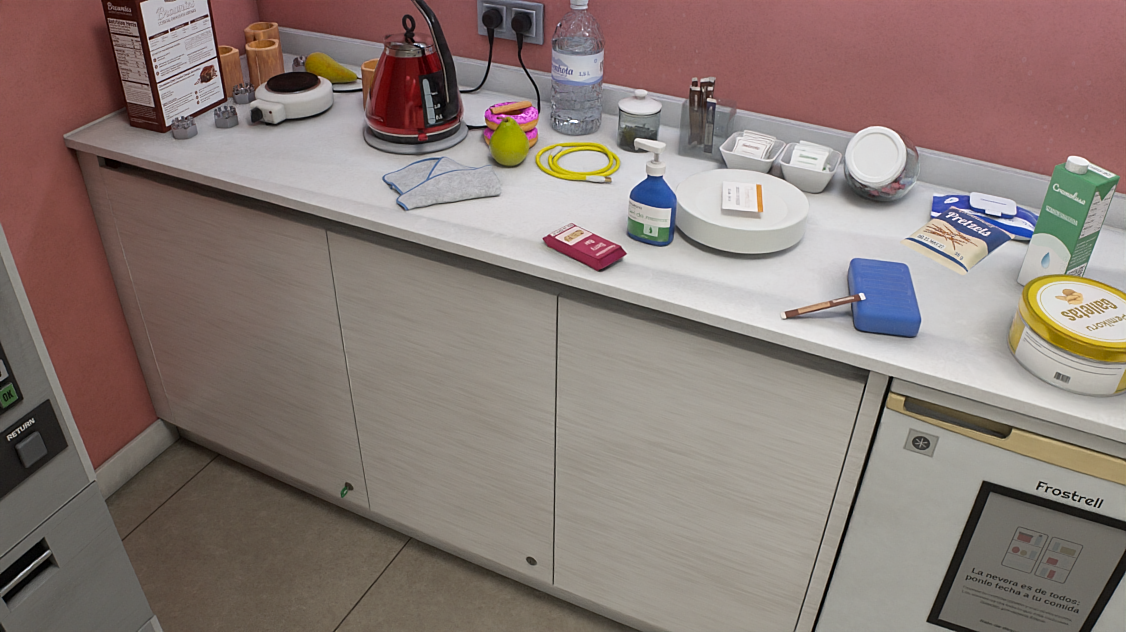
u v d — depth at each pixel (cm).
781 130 173.1
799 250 144.2
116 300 202.0
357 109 189.3
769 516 147.4
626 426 151.1
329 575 196.7
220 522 208.3
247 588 192.8
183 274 185.5
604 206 154.9
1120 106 144.5
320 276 165.9
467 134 179.1
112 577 101.4
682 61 176.6
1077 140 150.7
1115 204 151.5
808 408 132.5
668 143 177.5
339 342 173.5
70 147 177.6
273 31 206.0
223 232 172.1
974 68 152.6
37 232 177.5
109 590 101.4
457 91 166.4
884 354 121.6
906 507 132.4
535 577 185.6
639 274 137.1
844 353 122.6
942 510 129.7
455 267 149.5
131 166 183.0
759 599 159.0
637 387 145.4
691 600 167.4
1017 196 159.0
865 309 124.5
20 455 84.4
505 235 146.0
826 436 133.7
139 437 218.3
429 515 190.8
